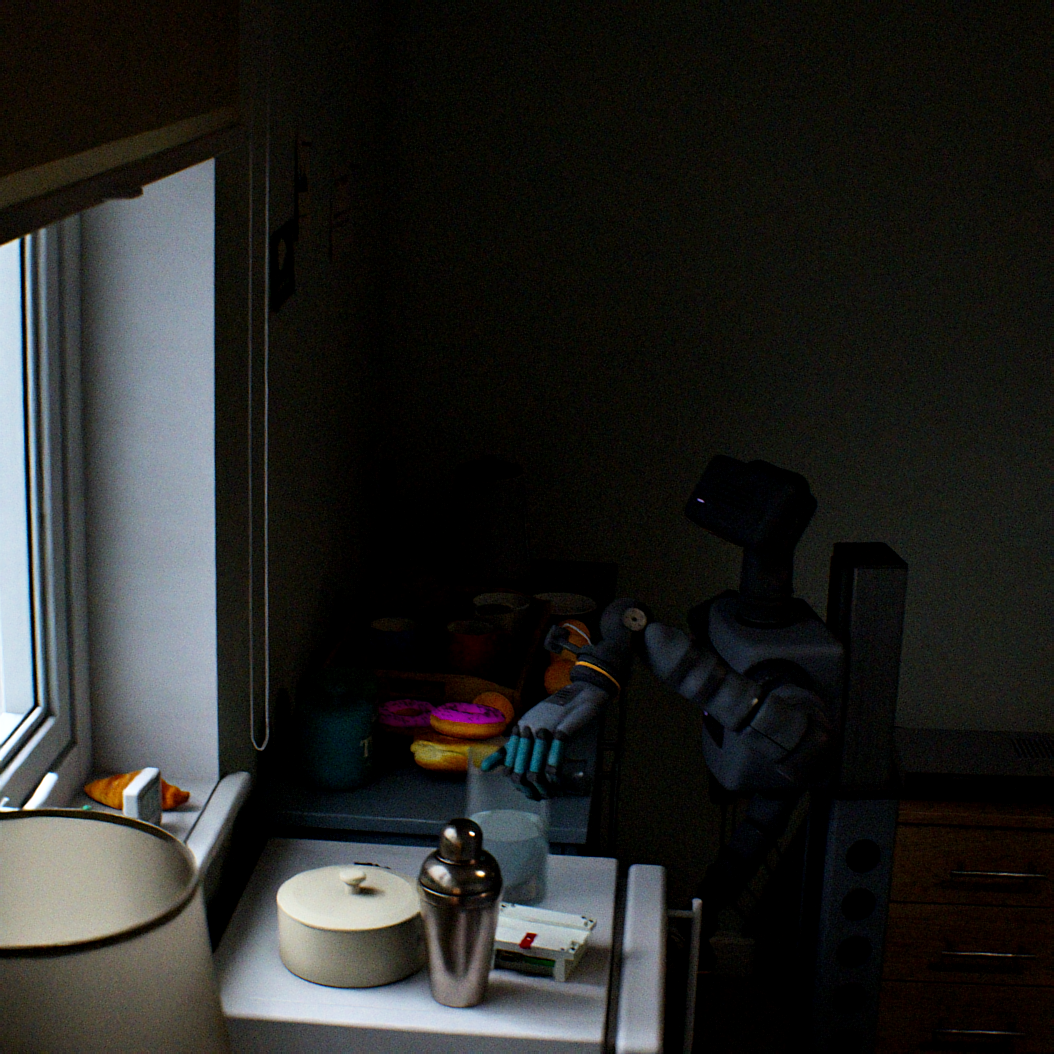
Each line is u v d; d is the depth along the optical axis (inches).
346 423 137.45
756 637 108.87
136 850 48.92
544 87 146.66
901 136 145.60
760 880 161.34
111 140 73.22
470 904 86.82
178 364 96.04
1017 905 142.35
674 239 148.82
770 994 160.15
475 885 86.85
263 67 103.22
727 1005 158.28
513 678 126.90
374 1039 87.32
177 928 44.23
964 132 145.16
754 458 152.58
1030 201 146.06
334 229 127.72
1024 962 143.44
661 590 155.77
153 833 48.22
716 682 92.90
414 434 154.07
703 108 146.19
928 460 151.61
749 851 122.46
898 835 141.61
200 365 95.98
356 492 143.60
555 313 150.90
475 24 145.84
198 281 94.94
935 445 151.27
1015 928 142.80
